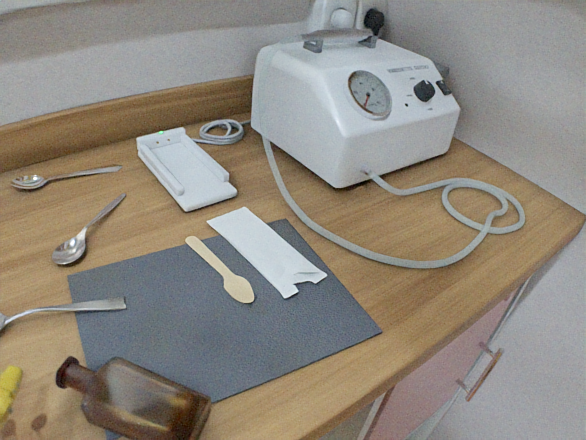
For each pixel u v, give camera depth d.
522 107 0.606
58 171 0.529
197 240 0.440
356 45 0.616
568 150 0.567
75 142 0.560
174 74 0.616
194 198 0.485
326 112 0.498
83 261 0.407
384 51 0.607
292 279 0.403
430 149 0.609
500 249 0.483
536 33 0.546
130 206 0.483
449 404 0.880
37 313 0.351
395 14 0.736
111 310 0.361
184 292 0.387
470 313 0.400
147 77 0.593
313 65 0.513
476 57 0.640
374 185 0.565
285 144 0.585
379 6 0.725
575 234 0.565
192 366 0.327
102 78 0.553
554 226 0.534
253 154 0.600
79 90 0.542
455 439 0.952
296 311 0.382
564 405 0.684
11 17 0.438
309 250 0.448
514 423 0.792
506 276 0.446
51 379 0.304
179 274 0.404
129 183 0.519
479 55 0.635
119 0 0.507
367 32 0.598
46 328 0.340
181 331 0.352
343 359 0.349
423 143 0.589
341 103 0.496
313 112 0.516
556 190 0.602
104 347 0.331
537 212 0.557
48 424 0.275
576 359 0.645
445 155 0.659
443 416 0.966
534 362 0.719
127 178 0.528
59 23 0.477
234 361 0.335
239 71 0.680
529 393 0.744
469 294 0.420
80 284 0.380
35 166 0.534
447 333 0.379
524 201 0.576
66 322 0.348
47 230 0.438
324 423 0.305
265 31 0.665
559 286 0.642
